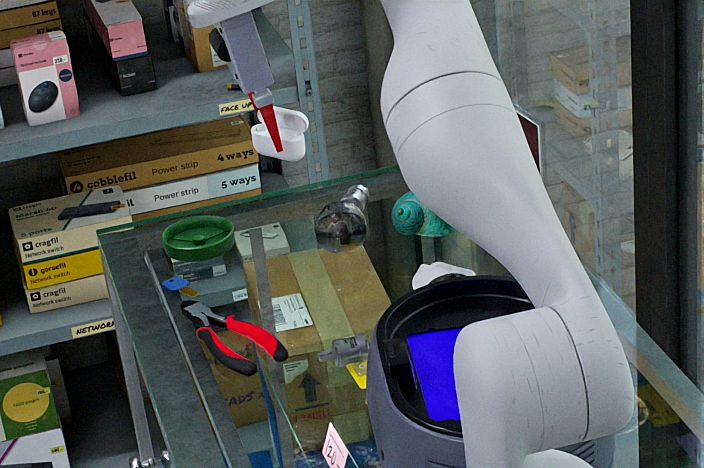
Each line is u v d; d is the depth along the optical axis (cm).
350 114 318.3
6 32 270.9
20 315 274.1
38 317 272.9
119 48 261.5
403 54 115.6
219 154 293.4
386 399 139.6
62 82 256.6
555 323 101.8
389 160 313.0
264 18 292.9
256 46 157.7
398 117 113.2
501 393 99.3
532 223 107.1
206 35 269.2
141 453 207.4
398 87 113.6
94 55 284.1
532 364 99.9
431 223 183.7
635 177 201.4
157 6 297.1
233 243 187.5
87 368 322.7
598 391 100.4
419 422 135.2
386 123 115.5
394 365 141.3
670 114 188.9
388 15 125.7
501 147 109.4
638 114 196.1
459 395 104.1
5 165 301.7
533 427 100.1
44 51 253.3
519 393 99.3
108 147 297.0
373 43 304.9
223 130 299.1
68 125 257.1
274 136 163.6
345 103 316.9
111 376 319.2
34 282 270.7
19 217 274.3
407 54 115.1
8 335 268.4
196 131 299.7
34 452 283.1
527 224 107.3
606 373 100.5
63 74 256.1
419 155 111.0
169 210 295.0
